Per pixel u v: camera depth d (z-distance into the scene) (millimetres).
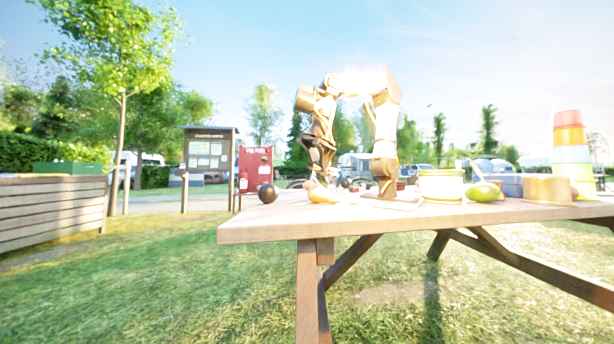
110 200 3055
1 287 1170
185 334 815
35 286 1170
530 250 1640
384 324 862
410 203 482
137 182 7934
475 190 530
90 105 13839
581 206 478
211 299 1035
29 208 1654
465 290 1101
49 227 1785
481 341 760
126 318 893
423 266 1383
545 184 499
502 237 1966
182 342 778
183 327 854
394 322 857
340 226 358
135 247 1762
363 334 794
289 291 1107
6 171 1886
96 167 2226
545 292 1075
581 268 1327
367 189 980
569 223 2438
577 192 531
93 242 1936
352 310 941
